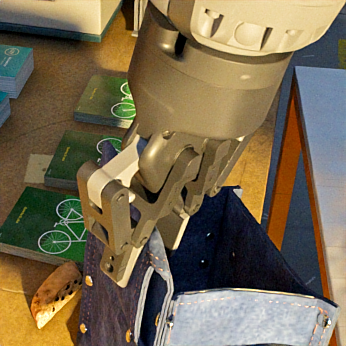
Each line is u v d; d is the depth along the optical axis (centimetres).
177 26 32.2
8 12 115.7
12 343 72.2
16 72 104.3
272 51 32.0
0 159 94.6
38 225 83.4
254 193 91.9
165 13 31.9
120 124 101.1
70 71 111.8
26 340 72.6
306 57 293.0
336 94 113.7
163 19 34.0
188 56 33.0
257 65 33.2
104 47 117.9
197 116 34.6
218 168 42.0
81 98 103.6
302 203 224.2
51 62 113.6
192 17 30.8
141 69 35.3
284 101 267.3
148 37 34.4
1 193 89.5
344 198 94.5
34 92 107.0
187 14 30.6
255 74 33.5
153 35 34.0
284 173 130.2
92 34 115.5
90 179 35.6
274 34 30.8
